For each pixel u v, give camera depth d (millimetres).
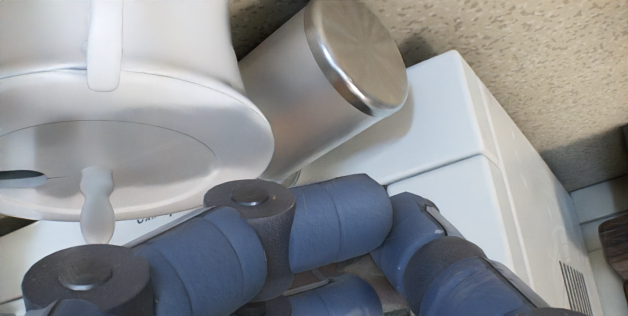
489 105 278
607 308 540
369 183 113
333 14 210
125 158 155
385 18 249
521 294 95
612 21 277
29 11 129
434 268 109
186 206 196
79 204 182
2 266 386
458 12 253
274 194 104
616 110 391
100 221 151
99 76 105
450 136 242
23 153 142
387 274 123
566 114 383
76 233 350
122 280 75
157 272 80
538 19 267
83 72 117
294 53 207
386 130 258
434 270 109
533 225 286
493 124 271
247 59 229
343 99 204
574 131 417
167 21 140
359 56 210
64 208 183
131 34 131
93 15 101
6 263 384
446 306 99
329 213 105
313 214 104
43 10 129
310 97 207
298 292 118
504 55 295
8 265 382
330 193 108
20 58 119
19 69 115
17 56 120
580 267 432
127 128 139
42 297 70
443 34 268
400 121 255
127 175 166
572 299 337
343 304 116
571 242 423
